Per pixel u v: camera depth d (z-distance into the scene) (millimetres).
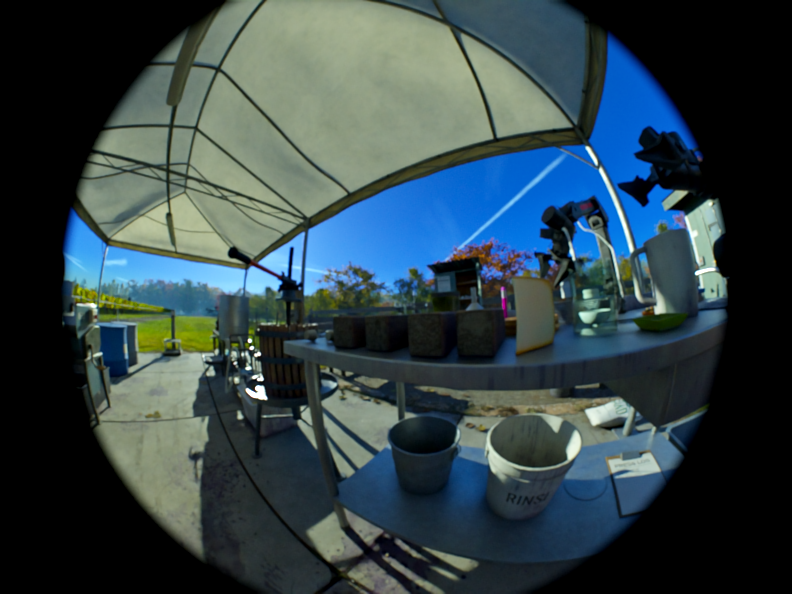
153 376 1001
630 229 524
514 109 790
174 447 380
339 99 872
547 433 387
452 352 298
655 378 86
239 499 327
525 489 223
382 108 954
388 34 462
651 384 91
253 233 2508
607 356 120
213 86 507
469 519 261
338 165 1448
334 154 1324
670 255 103
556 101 580
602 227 405
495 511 259
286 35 360
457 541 189
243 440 793
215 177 1451
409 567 173
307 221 2171
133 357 944
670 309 107
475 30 354
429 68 655
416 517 301
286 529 273
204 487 275
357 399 1822
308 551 197
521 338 227
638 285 189
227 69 432
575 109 550
